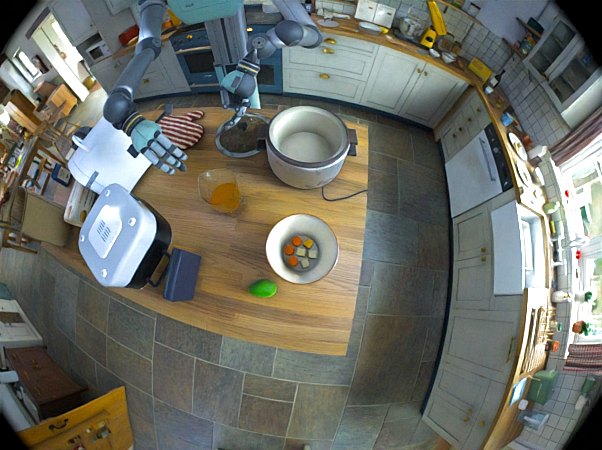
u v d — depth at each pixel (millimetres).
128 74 331
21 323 907
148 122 350
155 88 1771
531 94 751
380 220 1660
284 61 1479
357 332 1434
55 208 514
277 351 1386
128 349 1293
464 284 1268
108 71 1311
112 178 561
